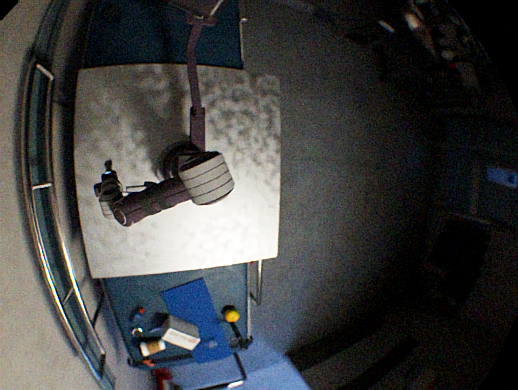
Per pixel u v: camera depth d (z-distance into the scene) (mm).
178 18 561
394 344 1971
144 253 694
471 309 1771
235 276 846
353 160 1927
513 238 1085
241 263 845
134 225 665
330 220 1969
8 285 309
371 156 2010
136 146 617
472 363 992
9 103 306
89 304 812
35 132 450
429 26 925
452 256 1987
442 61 1028
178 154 523
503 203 1347
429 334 1953
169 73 594
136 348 774
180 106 632
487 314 1391
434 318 2205
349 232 2102
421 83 1571
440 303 2227
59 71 560
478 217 1848
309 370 1925
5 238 330
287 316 2065
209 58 637
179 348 839
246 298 897
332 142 1798
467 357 1165
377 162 2061
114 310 719
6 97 285
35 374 282
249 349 2010
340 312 2386
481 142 1617
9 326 265
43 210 514
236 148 722
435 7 524
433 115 2327
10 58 237
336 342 2272
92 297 870
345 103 1768
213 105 665
